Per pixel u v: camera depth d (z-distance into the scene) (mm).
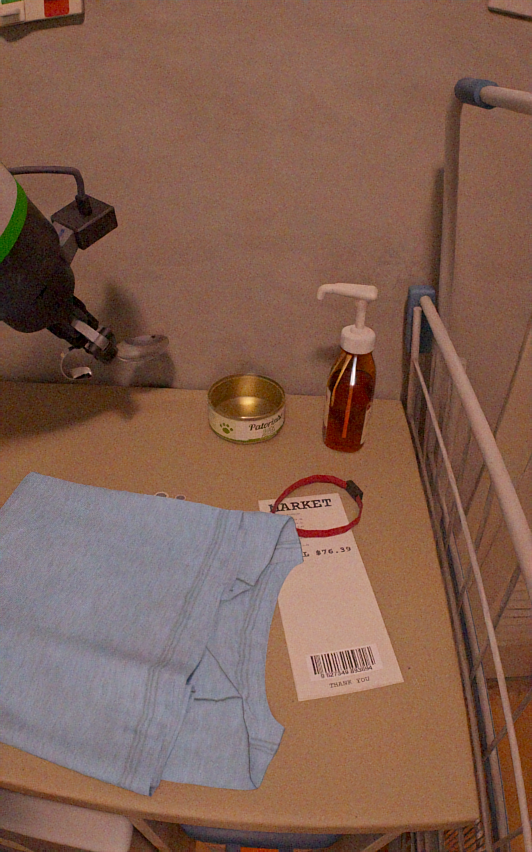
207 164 497
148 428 584
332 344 612
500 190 485
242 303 589
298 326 601
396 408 621
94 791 282
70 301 428
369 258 545
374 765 302
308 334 606
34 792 285
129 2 399
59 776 288
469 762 298
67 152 493
